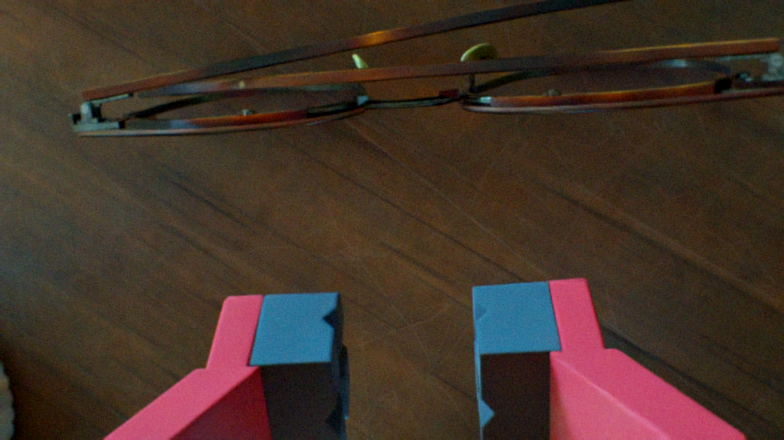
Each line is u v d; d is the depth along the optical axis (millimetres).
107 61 263
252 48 252
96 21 262
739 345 228
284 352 126
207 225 261
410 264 247
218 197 259
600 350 122
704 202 227
